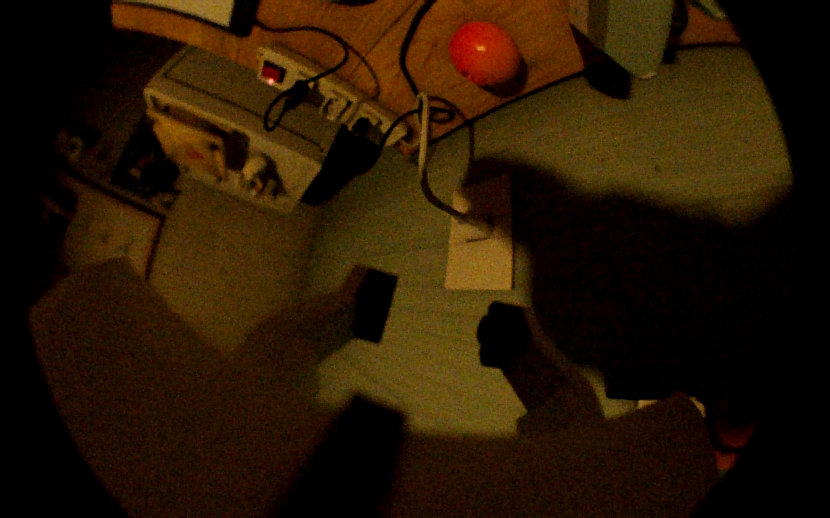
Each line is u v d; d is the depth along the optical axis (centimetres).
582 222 13.3
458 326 19.6
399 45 16.3
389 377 24.2
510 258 16.9
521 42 13.1
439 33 14.4
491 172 22.3
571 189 14.6
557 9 8.2
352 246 45.1
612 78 11.4
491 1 9.9
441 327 21.1
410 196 33.6
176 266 40.2
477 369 16.4
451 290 21.8
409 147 33.3
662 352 5.9
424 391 19.6
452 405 16.6
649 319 7.5
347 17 13.0
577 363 10.5
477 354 17.0
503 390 13.8
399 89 22.3
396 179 39.3
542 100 18.6
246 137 28.4
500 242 18.1
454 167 27.5
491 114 24.8
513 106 22.0
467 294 20.1
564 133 15.9
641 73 5.0
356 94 22.1
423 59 17.8
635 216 9.8
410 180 35.2
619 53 5.3
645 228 9.0
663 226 7.8
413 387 20.8
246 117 23.8
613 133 11.7
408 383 21.6
